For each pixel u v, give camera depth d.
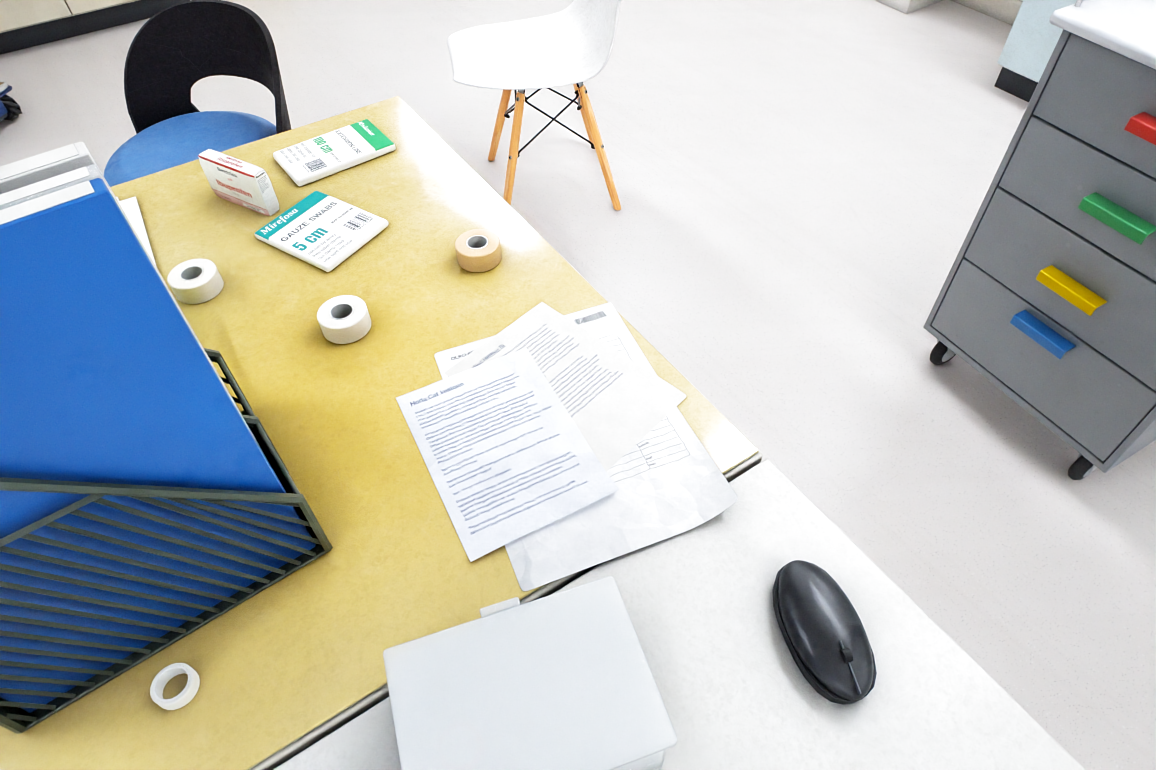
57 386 0.418
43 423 0.426
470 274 0.891
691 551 0.652
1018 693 1.432
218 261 0.913
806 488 1.742
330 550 0.648
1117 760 1.352
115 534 0.507
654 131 2.774
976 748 0.544
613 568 0.642
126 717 0.563
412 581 0.632
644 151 2.686
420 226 0.953
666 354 2.029
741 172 2.591
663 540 0.659
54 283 0.383
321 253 0.905
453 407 0.755
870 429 1.852
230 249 0.928
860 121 2.800
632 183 2.557
